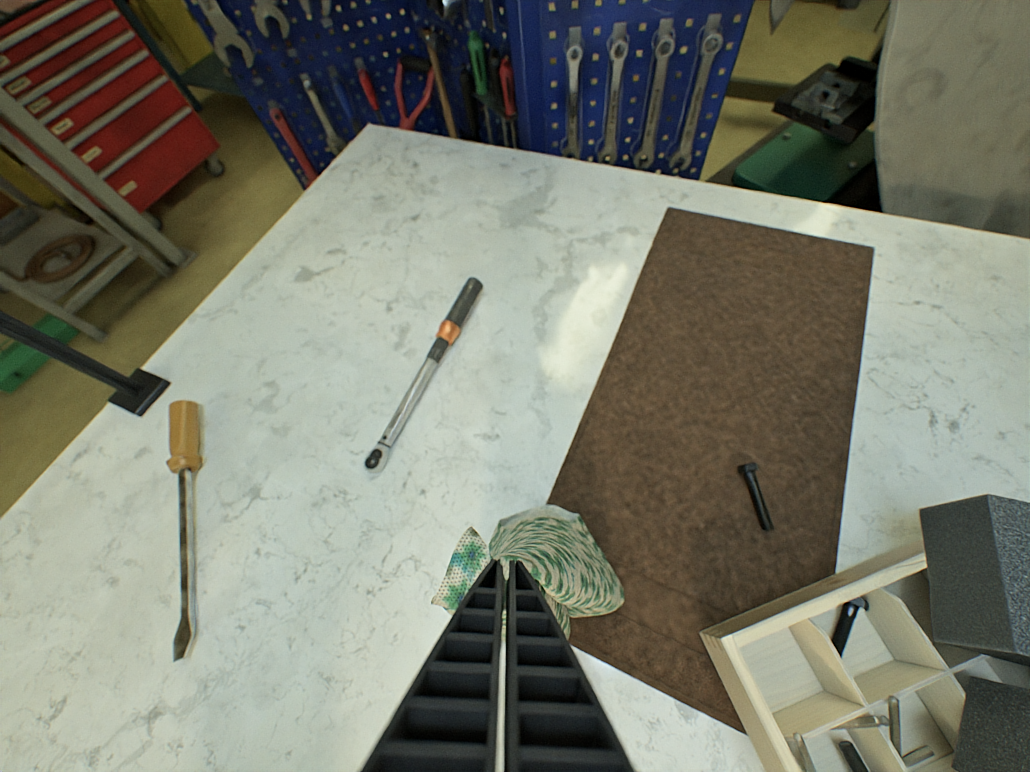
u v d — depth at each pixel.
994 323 0.515
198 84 2.529
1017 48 0.727
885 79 0.765
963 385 0.483
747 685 0.323
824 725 0.310
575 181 0.714
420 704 0.092
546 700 0.104
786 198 0.647
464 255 0.659
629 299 0.582
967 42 0.733
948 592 0.322
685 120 0.821
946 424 0.464
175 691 0.418
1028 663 0.296
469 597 0.129
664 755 0.359
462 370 0.560
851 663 0.367
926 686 0.341
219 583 0.463
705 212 0.650
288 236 0.722
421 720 0.092
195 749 0.394
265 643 0.430
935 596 0.332
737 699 0.349
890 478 0.444
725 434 0.480
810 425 0.475
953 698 0.319
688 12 0.674
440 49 0.982
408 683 0.402
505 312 0.598
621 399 0.513
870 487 0.442
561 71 0.759
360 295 0.641
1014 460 0.440
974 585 0.302
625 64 0.743
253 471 0.522
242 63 1.059
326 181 0.783
